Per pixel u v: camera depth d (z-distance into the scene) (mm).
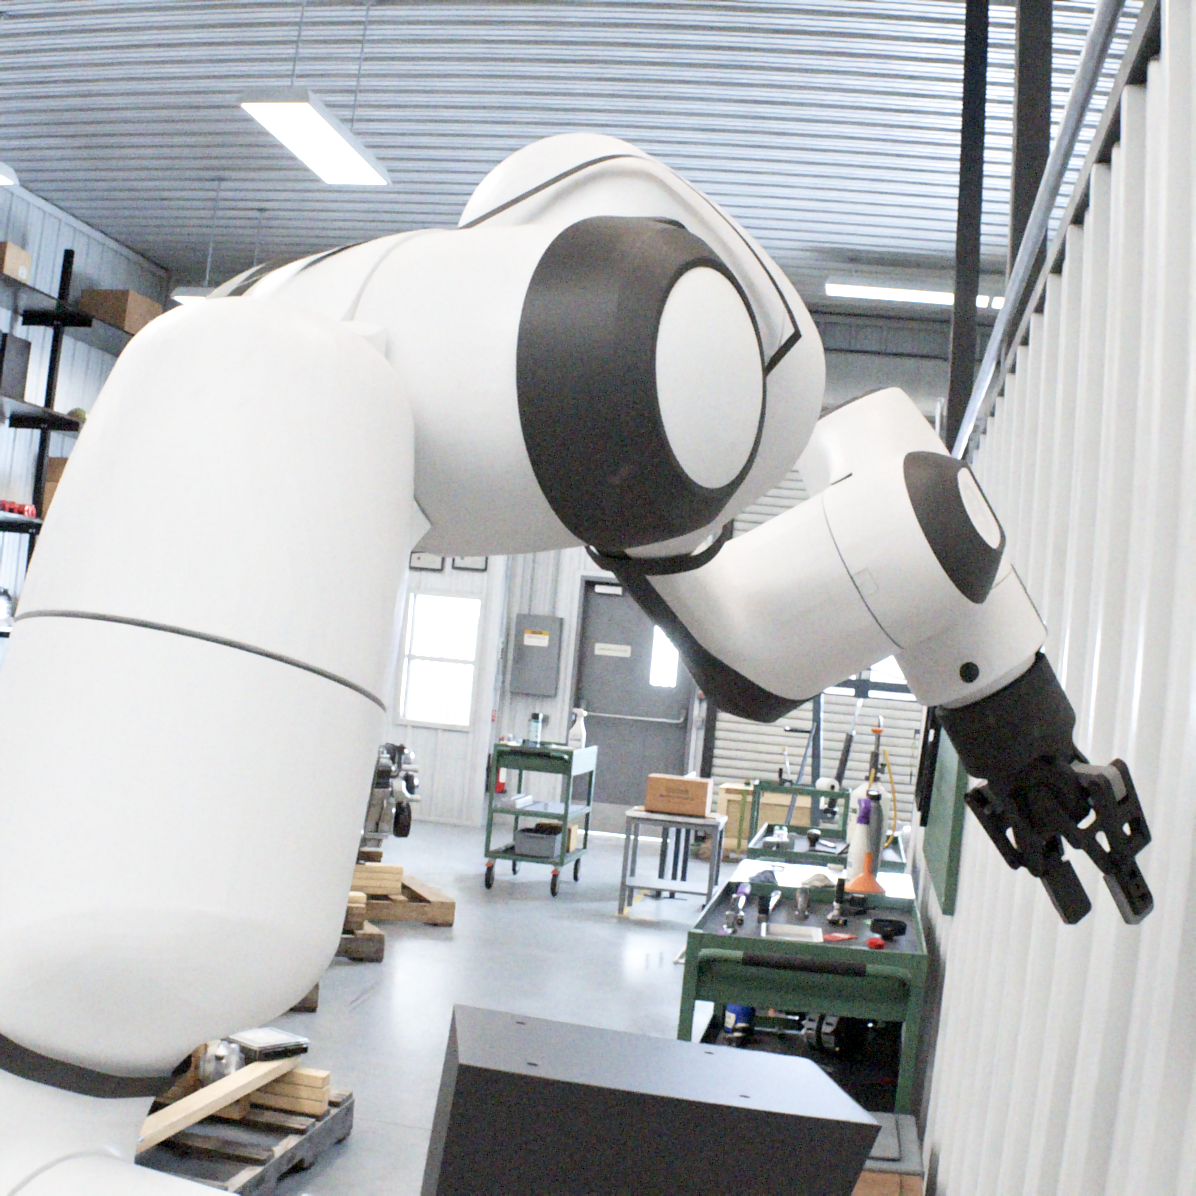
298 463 441
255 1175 3945
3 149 10771
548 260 497
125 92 9462
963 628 940
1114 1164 1193
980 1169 2218
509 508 516
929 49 7735
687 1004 3428
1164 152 1298
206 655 419
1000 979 2292
